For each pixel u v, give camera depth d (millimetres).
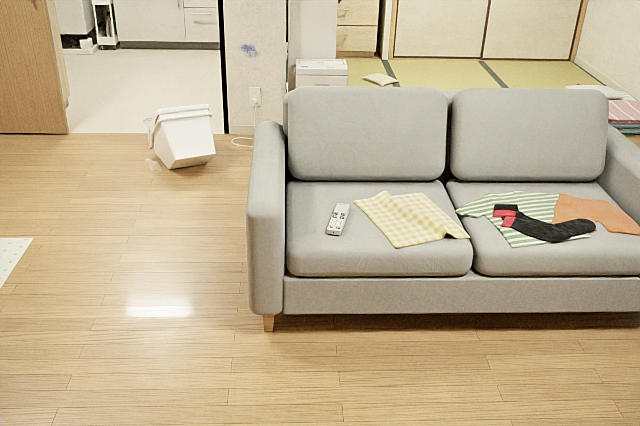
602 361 2293
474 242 2283
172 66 5311
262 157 2415
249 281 2229
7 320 2407
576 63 5696
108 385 2128
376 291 2266
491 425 2020
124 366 2209
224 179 3496
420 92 2539
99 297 2546
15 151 3747
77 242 2898
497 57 5708
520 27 5586
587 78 5320
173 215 3135
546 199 2498
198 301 2540
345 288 2254
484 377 2207
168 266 2749
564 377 2217
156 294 2573
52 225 3022
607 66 5162
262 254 2152
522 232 2276
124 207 3193
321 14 3794
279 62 3858
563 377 2217
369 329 2417
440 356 2295
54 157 3688
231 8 3691
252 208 2098
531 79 5254
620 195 2549
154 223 3063
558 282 2282
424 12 5515
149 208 3191
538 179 2627
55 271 2694
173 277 2679
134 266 2742
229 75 3883
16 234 2944
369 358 2277
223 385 2142
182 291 2595
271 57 3841
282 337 2364
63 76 4310
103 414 2018
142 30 5627
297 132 2530
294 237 2239
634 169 2460
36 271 2691
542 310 2342
